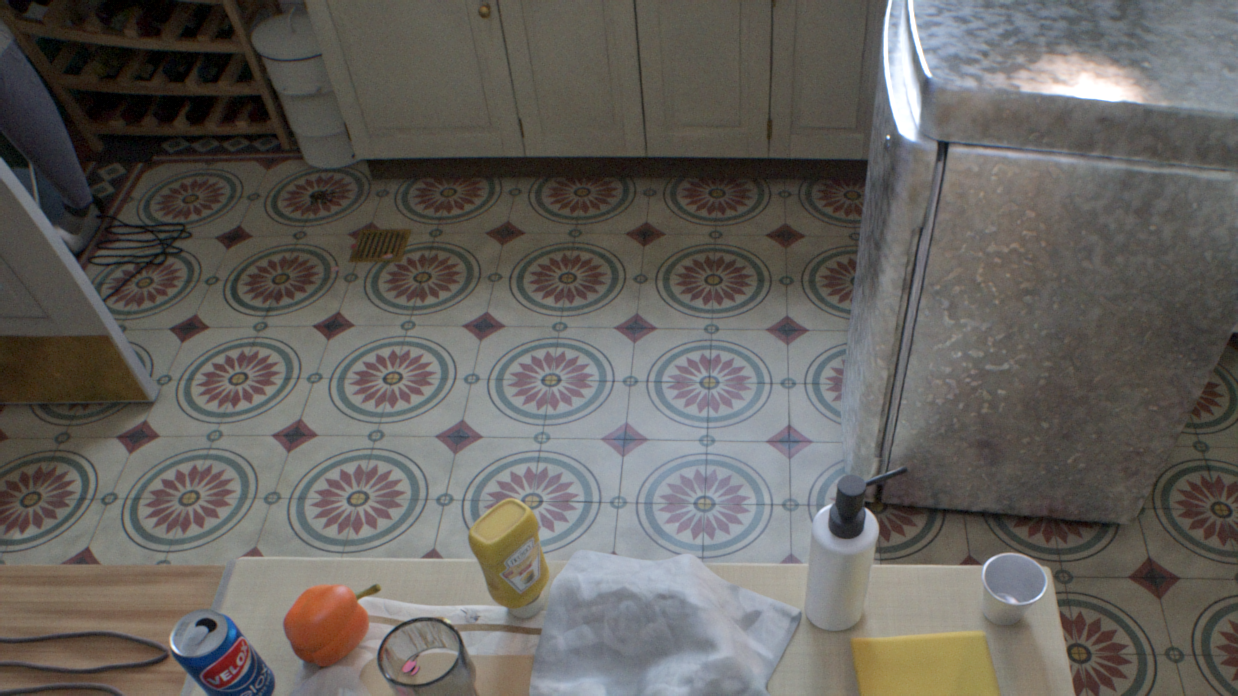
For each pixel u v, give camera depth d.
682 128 2.738
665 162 2.893
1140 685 2.015
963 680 1.050
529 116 2.699
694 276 2.695
